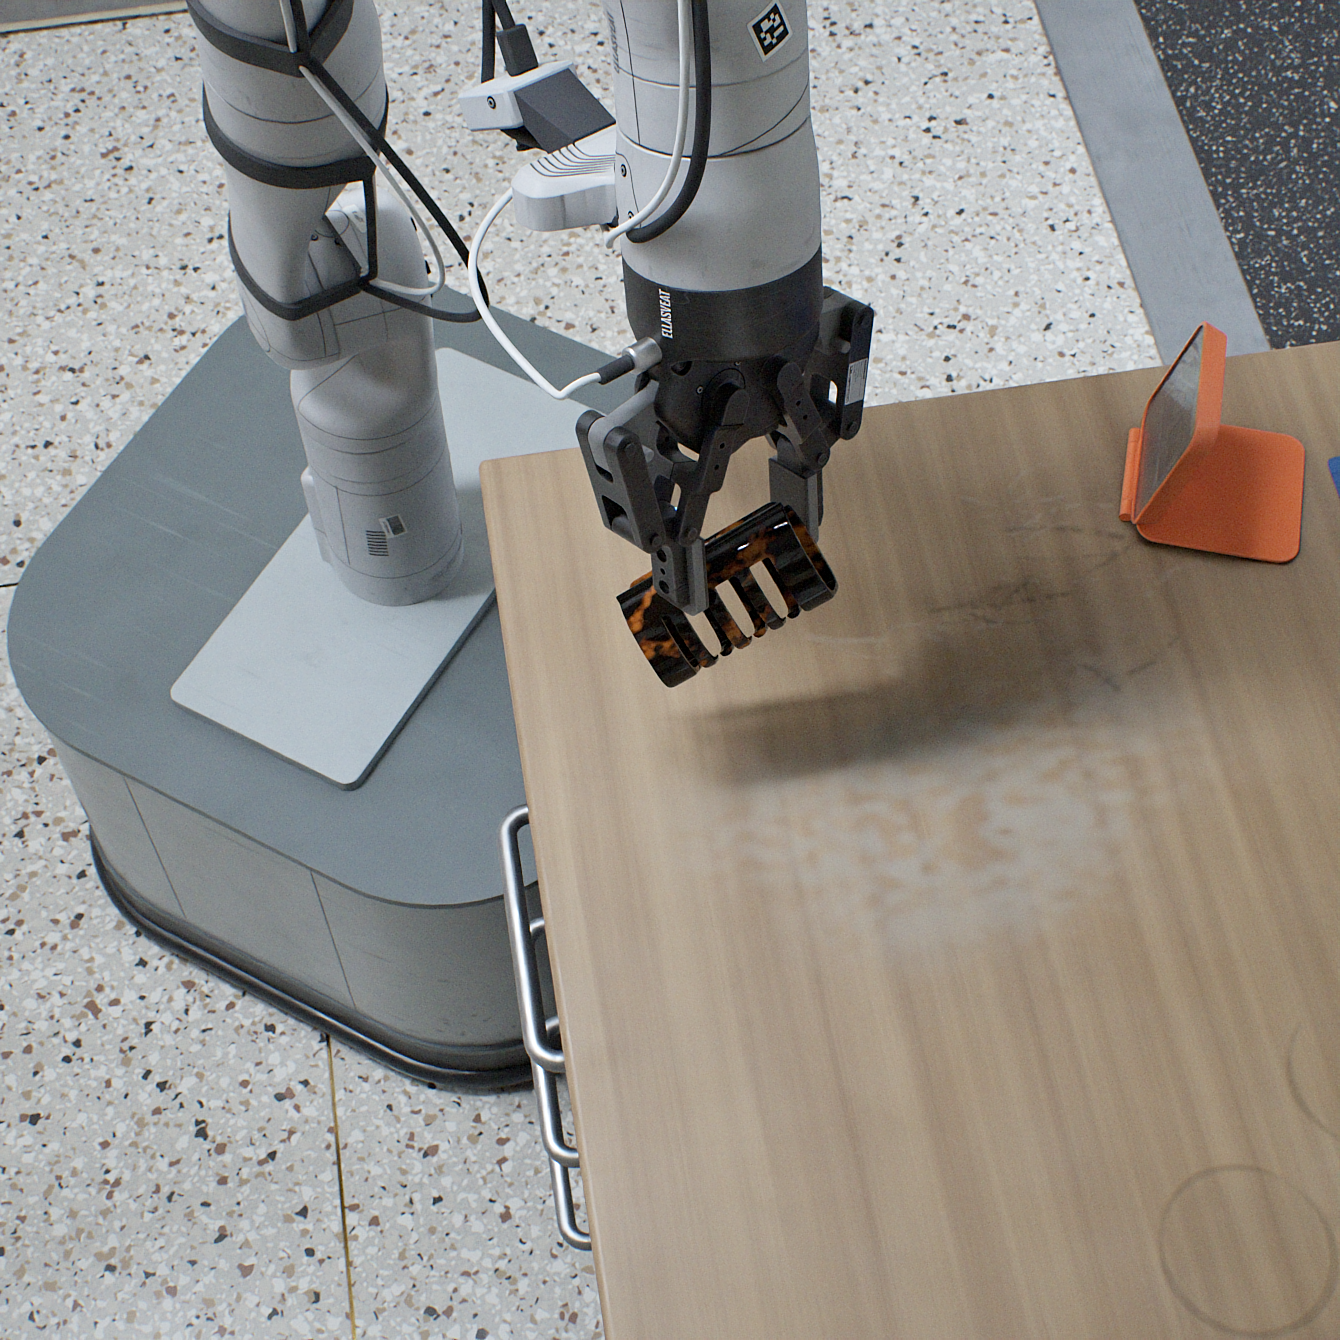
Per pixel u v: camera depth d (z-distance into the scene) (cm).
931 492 109.6
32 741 190.8
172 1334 164.1
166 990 178.5
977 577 106.9
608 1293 89.2
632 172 82.6
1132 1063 93.8
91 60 234.1
